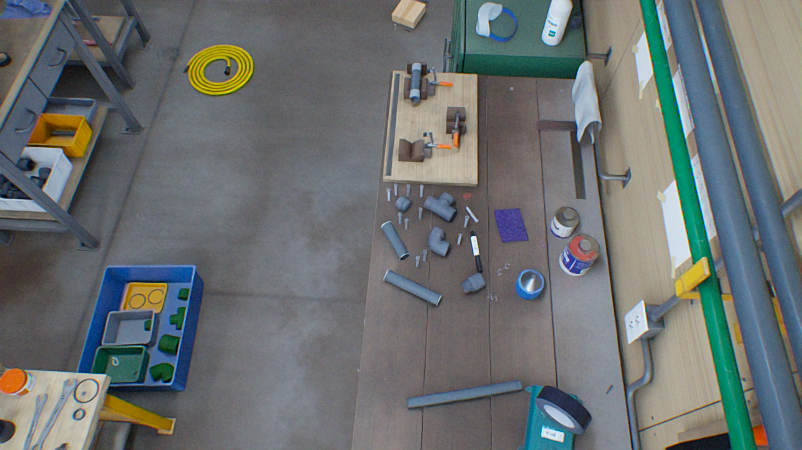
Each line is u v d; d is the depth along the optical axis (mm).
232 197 2767
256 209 2733
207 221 2702
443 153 1796
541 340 1515
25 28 2146
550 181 1763
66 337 2427
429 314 1553
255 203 2749
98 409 1664
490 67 2031
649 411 1320
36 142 2606
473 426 1409
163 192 2783
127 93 3097
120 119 3008
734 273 725
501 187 1754
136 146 2921
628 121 1555
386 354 1499
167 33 3321
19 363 2375
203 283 2522
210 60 3192
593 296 1576
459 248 1651
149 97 3082
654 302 1322
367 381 1465
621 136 1604
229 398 2298
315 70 3174
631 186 1506
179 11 3412
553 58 1973
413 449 1384
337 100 3066
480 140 1843
